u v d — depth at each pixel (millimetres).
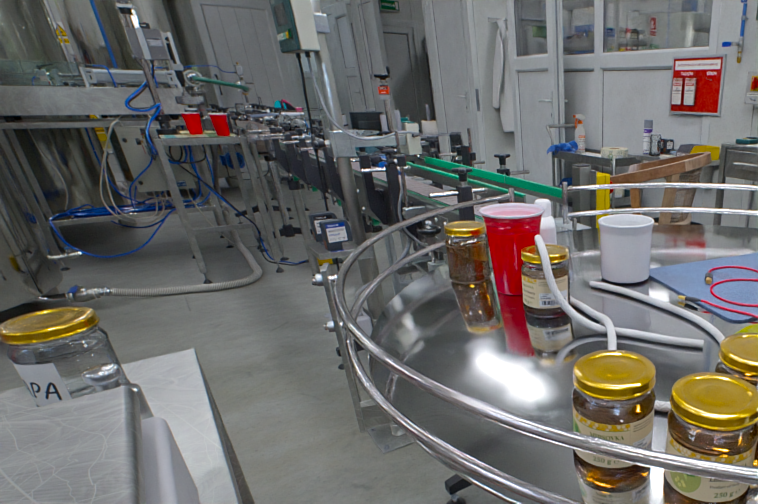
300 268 3612
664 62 3325
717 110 3111
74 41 4993
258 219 4911
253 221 3928
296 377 2261
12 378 2214
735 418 341
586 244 1048
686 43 6739
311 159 2324
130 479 251
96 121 3357
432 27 5473
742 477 287
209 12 6679
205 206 3860
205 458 429
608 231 800
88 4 4814
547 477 416
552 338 649
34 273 2539
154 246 4043
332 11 7445
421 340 638
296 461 1755
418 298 766
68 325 454
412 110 9434
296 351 2482
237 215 4661
